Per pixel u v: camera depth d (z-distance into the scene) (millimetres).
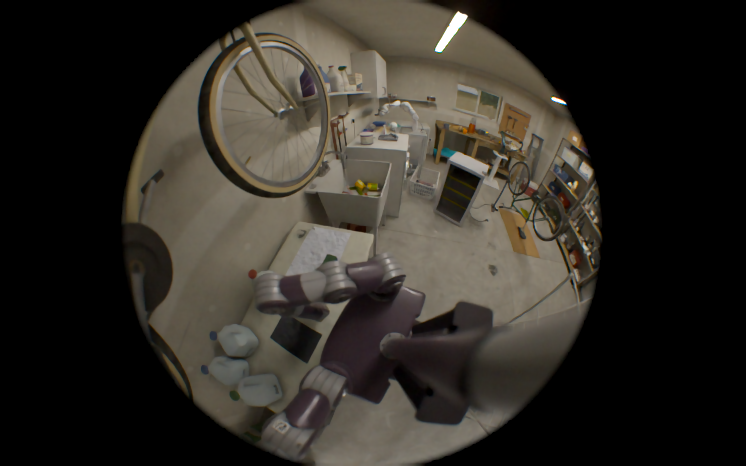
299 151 978
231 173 287
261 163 691
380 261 422
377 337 415
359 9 366
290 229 1086
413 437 458
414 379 188
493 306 1163
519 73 661
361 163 1442
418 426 539
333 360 370
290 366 506
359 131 2066
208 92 130
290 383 446
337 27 630
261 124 591
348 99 1417
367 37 988
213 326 454
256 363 489
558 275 1077
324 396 200
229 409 306
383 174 1468
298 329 636
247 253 713
